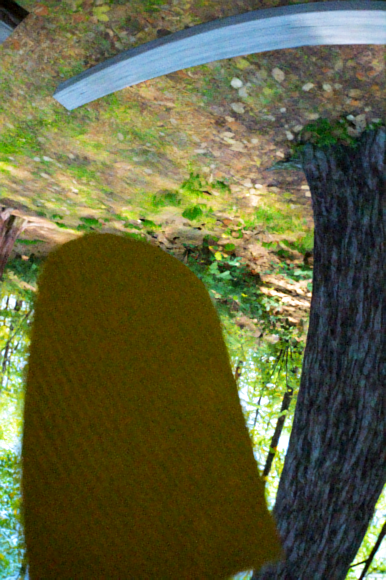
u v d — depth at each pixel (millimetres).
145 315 138
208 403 124
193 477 98
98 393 101
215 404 126
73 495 74
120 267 148
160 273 162
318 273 1343
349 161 1309
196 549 79
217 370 139
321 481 1051
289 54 907
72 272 130
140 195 2564
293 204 2077
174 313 148
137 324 132
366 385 1061
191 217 2796
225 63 1032
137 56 977
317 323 1284
